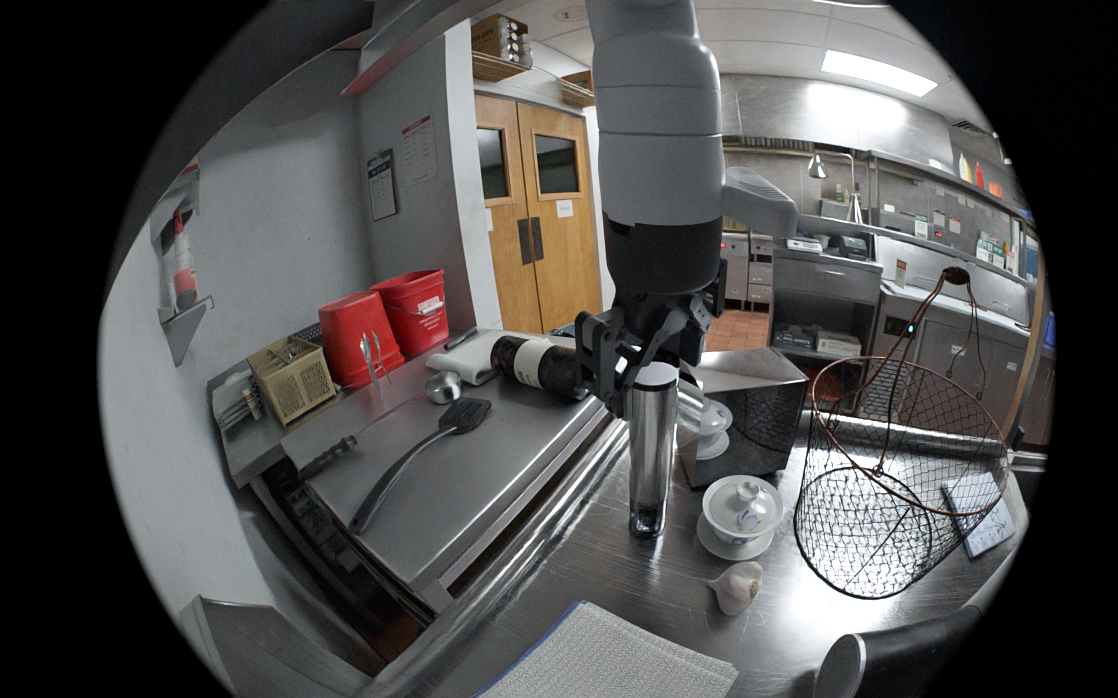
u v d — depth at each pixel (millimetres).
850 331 1896
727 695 210
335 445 506
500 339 707
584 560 411
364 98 1142
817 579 309
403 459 459
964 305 1013
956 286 1092
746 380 443
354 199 1387
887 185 2714
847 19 746
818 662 206
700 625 301
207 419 696
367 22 67
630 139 149
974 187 767
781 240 1920
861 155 1374
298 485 1165
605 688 237
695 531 430
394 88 1040
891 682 94
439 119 1018
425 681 244
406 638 943
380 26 93
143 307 235
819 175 1484
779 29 1273
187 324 469
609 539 439
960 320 1032
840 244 1498
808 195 3432
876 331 1400
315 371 788
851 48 1100
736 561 372
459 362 752
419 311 1049
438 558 347
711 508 388
